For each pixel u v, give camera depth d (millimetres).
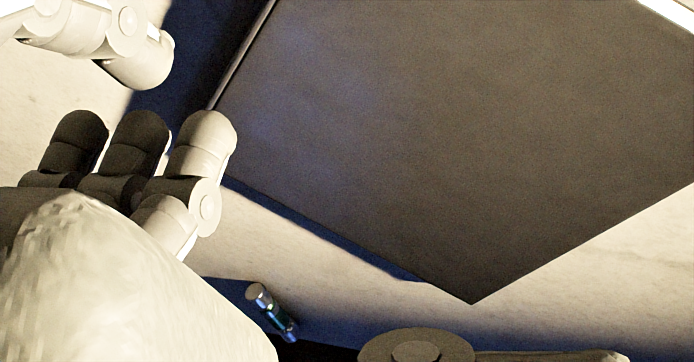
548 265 468
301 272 579
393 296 558
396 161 427
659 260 430
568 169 386
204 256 613
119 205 270
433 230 462
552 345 533
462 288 497
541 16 325
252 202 531
